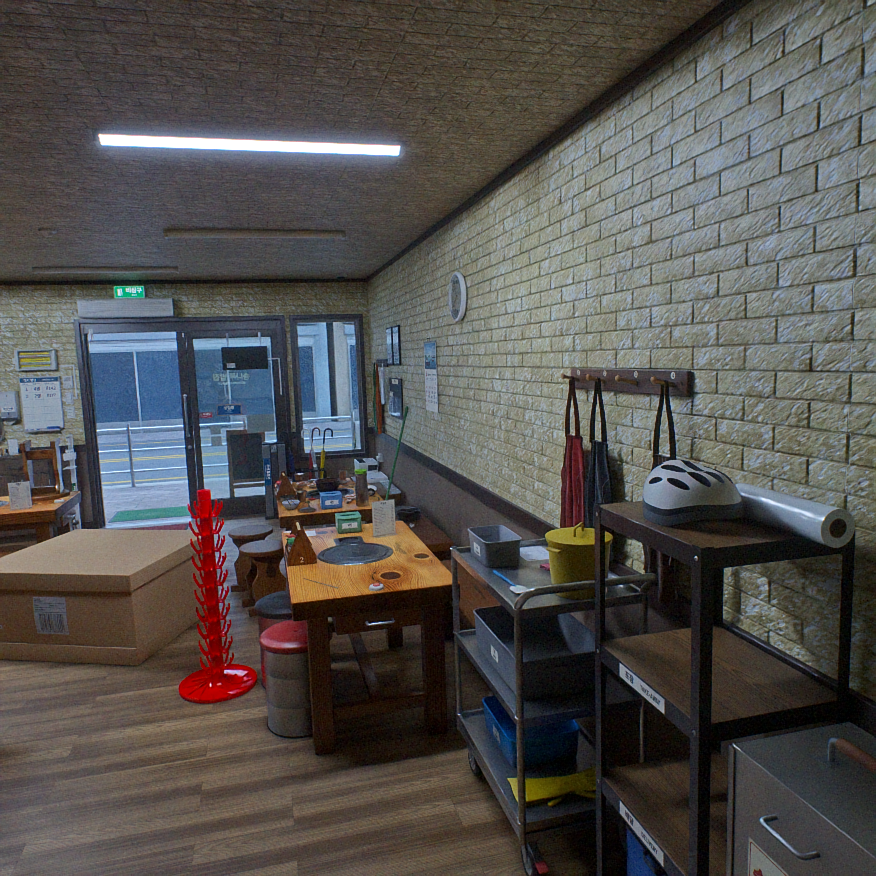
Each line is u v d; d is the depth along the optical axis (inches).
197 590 179.41
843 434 60.07
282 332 293.81
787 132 63.72
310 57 79.57
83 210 152.20
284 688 120.37
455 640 109.06
